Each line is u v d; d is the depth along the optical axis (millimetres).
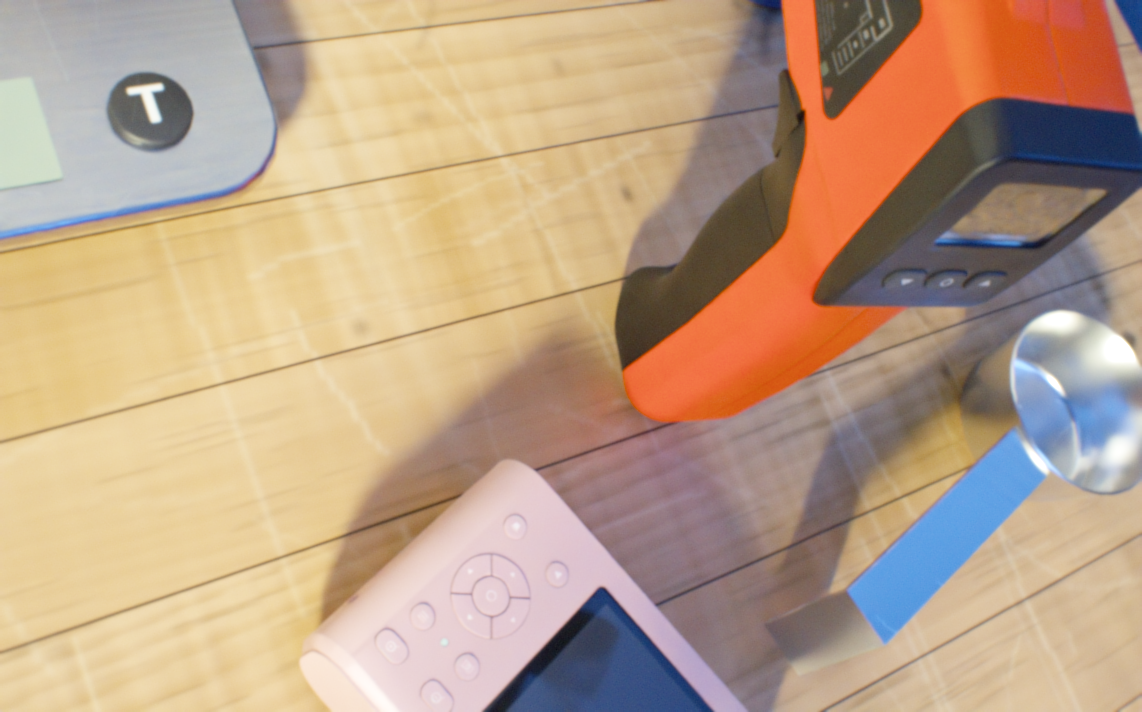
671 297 289
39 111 252
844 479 334
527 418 298
